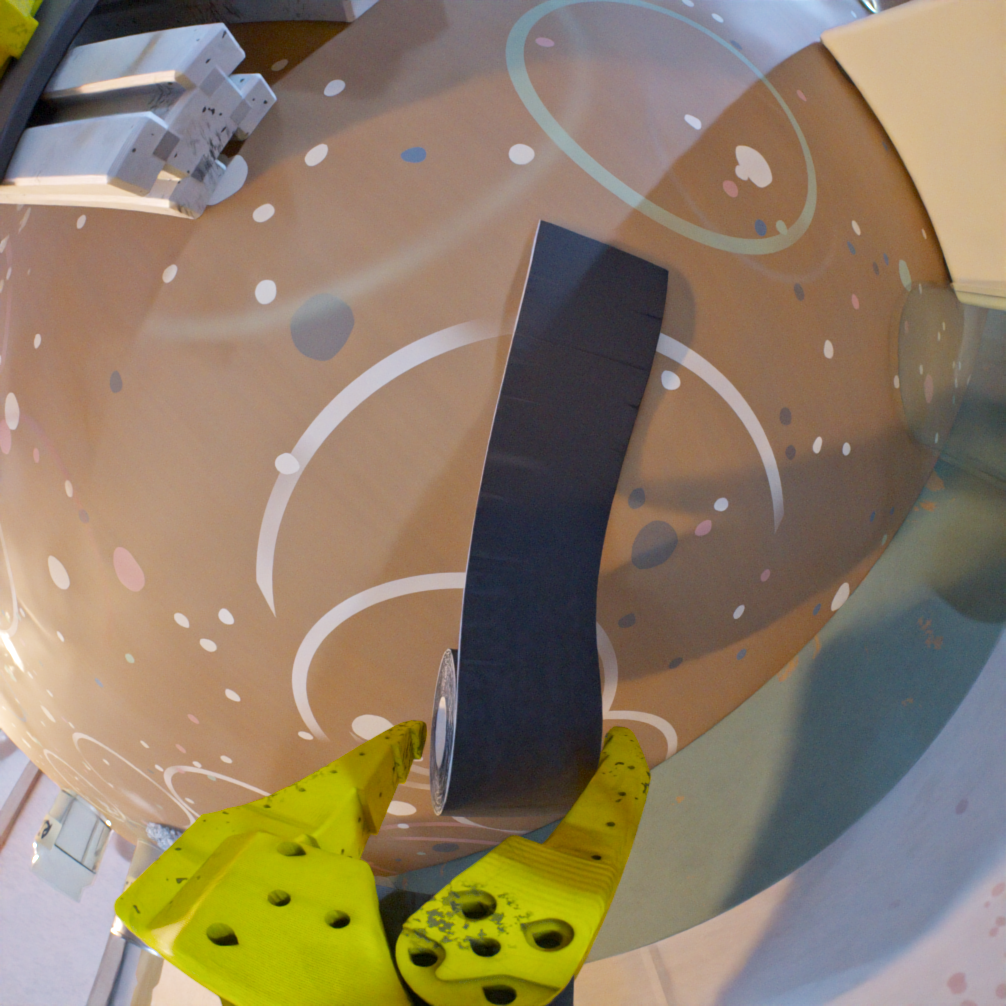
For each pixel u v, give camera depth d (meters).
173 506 0.089
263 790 0.138
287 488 0.092
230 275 0.071
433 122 0.064
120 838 0.465
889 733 0.079
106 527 0.087
